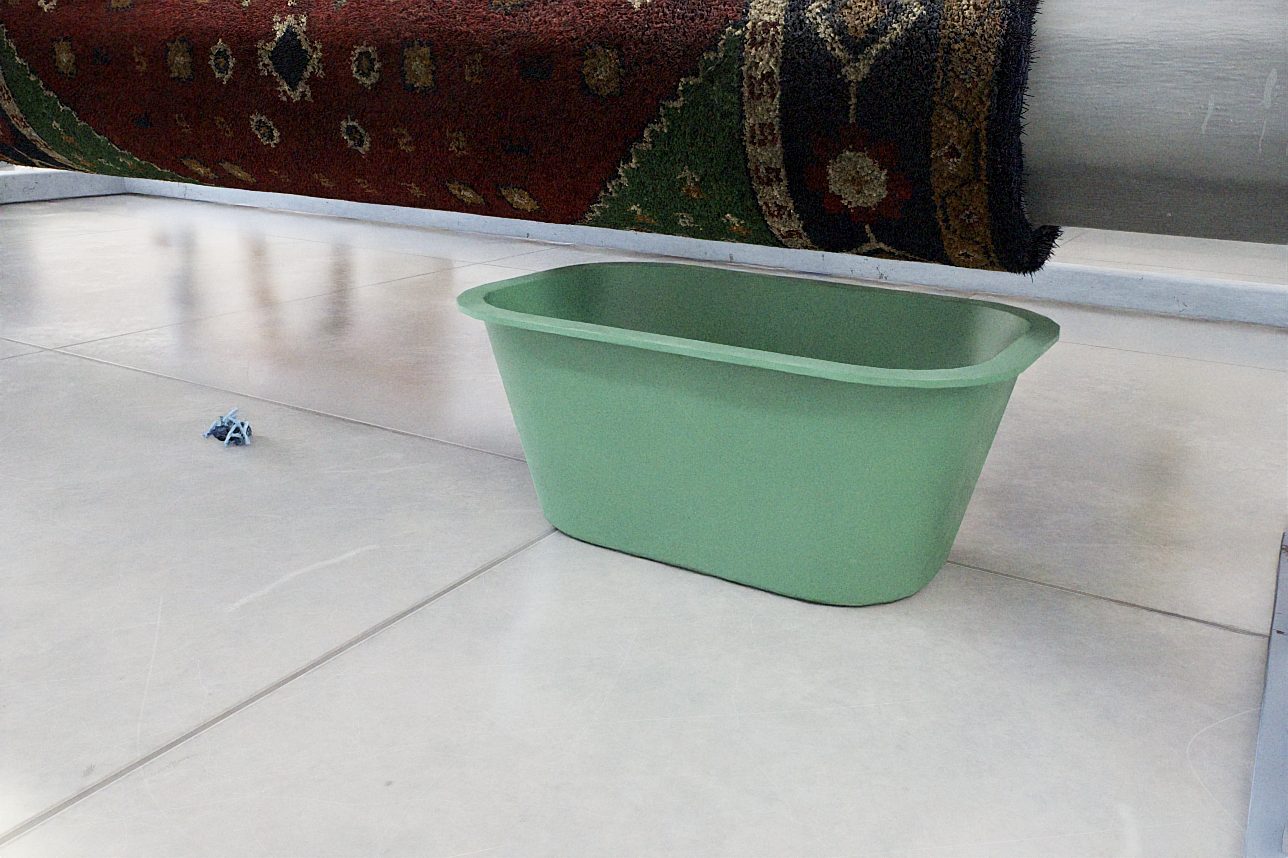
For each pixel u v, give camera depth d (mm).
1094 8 674
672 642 508
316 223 1805
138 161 1174
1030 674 489
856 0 706
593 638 510
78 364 940
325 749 422
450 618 525
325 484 687
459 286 1319
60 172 2009
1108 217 749
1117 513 675
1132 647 515
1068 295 1297
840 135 737
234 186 1160
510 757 420
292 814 385
